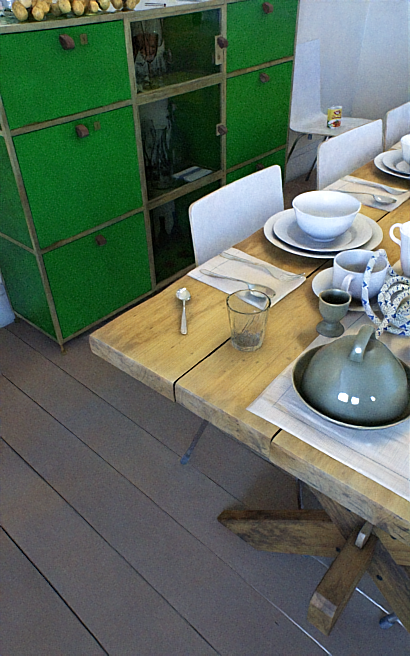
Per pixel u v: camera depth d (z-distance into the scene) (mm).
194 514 1433
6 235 1852
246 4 2018
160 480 1528
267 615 1215
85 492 1504
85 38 1574
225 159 2287
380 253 880
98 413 1759
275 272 996
